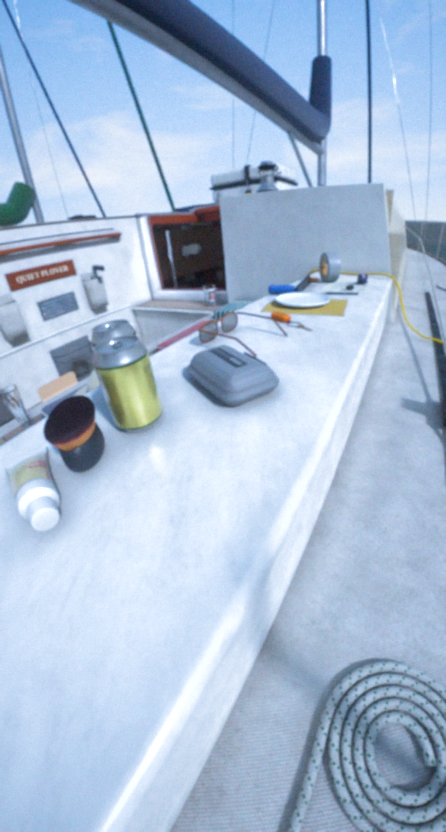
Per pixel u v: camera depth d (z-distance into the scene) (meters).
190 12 1.183
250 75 1.811
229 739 0.249
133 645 0.157
